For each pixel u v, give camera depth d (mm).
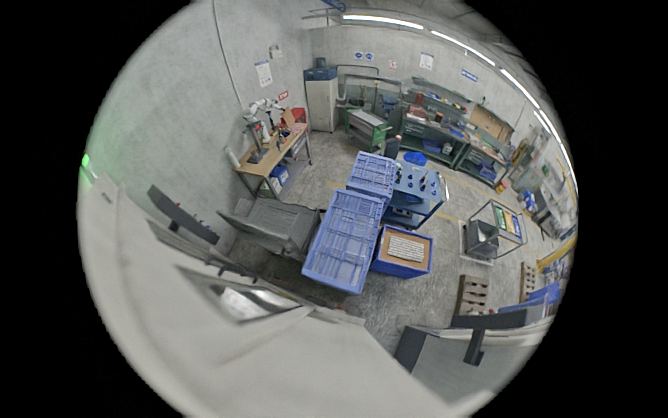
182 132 897
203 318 161
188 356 56
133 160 475
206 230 920
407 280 1709
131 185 513
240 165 1738
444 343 629
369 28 1321
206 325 148
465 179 2545
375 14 736
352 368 241
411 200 1666
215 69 836
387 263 1396
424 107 2392
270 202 1407
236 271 604
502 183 2053
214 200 1592
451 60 1184
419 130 2394
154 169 731
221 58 798
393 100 2373
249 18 594
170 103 615
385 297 1632
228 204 1848
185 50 358
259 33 919
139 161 544
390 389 142
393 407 79
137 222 247
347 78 2500
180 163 1004
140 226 251
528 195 1711
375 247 1698
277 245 1066
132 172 496
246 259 1972
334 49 1946
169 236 557
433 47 1157
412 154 2760
